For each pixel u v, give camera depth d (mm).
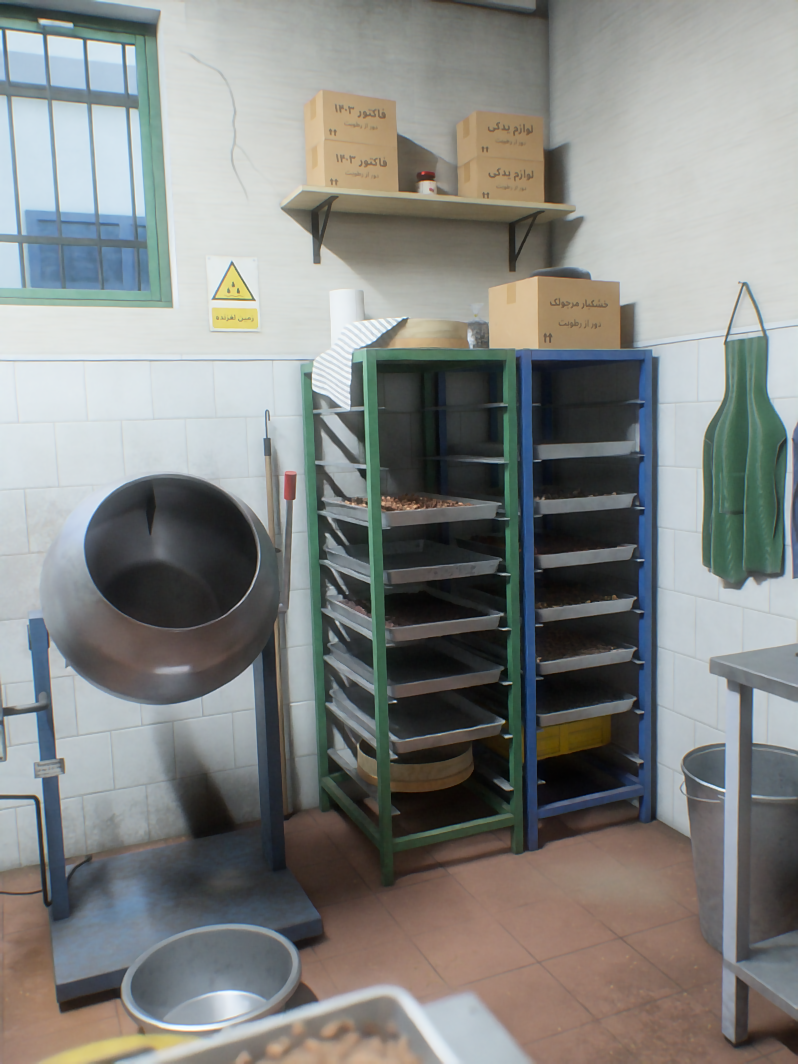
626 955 2324
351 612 2943
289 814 3229
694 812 2322
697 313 2740
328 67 3028
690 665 2888
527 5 3247
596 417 3247
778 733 2570
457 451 3272
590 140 3157
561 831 3031
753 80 2475
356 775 2994
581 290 2851
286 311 3054
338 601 3168
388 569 2914
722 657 1899
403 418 3259
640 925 2458
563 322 2827
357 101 2881
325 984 2242
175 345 2922
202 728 3081
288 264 3041
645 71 2871
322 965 2322
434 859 2864
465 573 2729
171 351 2919
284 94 2980
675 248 2807
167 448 2944
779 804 2158
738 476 2609
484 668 2916
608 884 2678
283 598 2629
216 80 2892
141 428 2906
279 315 3046
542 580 3418
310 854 2924
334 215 3086
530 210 3150
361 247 3135
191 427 2968
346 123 2870
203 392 2972
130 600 2485
